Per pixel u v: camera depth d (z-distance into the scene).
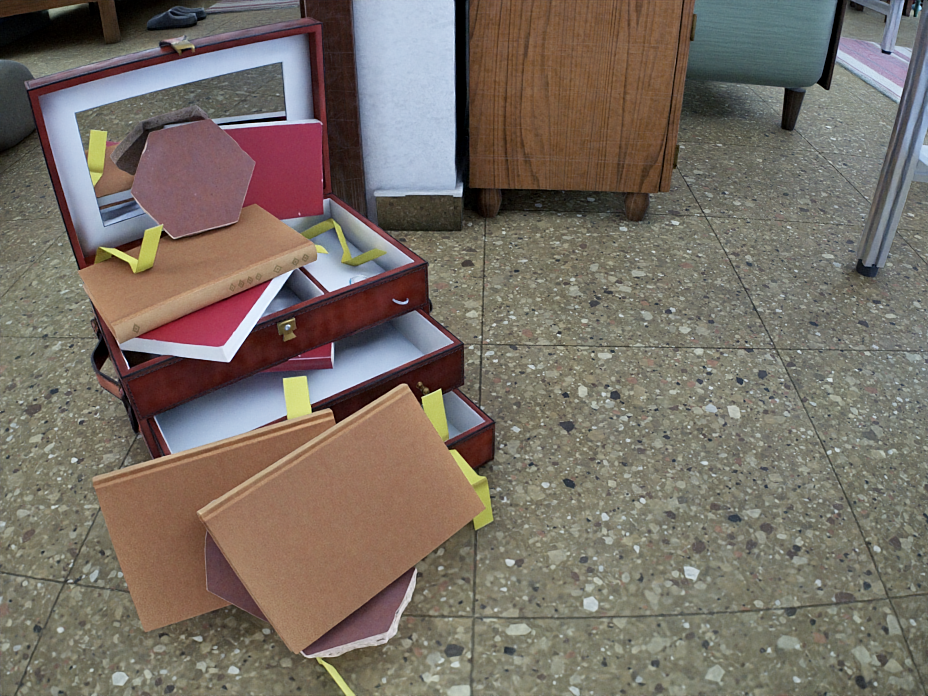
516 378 0.846
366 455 0.571
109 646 0.534
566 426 0.778
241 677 0.523
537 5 0.963
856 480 0.705
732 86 1.969
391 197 1.113
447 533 0.586
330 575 0.527
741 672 0.531
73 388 0.814
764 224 1.202
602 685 0.527
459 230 1.150
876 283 1.047
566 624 0.575
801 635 0.556
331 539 0.536
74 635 0.538
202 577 0.526
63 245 1.128
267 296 0.642
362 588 0.536
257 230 0.691
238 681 0.520
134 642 0.540
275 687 0.518
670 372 0.857
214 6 3.211
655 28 0.978
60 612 0.555
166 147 0.666
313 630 0.507
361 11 0.940
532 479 0.714
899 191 0.970
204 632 0.555
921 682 0.505
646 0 0.952
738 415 0.793
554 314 0.957
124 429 0.758
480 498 0.649
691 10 0.960
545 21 0.977
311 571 0.520
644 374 0.854
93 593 0.576
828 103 1.902
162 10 3.309
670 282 1.031
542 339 0.910
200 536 0.530
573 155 1.110
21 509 0.650
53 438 0.739
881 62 2.495
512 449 0.749
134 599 0.501
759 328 0.937
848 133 1.676
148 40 2.622
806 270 1.072
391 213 1.131
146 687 0.506
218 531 0.494
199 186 0.679
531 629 0.571
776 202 1.283
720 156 1.470
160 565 0.514
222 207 0.688
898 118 0.921
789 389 0.831
